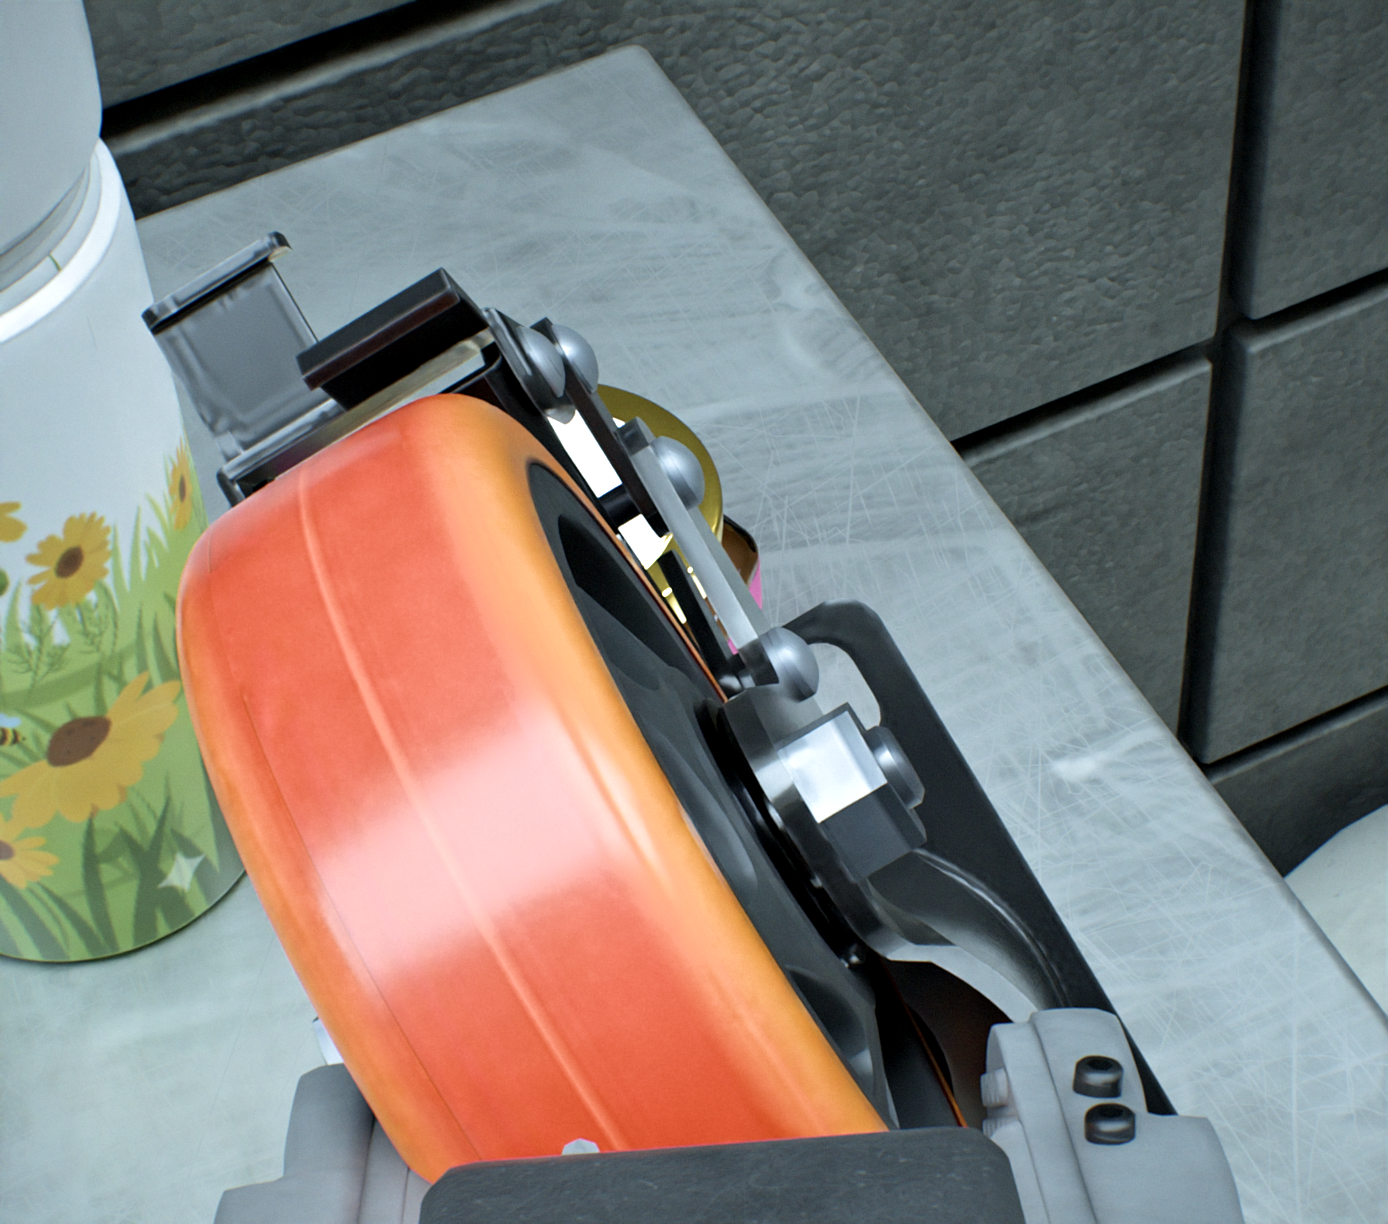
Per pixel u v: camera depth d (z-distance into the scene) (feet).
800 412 1.927
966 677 1.789
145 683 1.566
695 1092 0.780
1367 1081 1.608
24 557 1.463
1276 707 3.332
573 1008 0.777
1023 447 2.823
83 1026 1.668
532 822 0.783
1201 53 2.565
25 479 1.432
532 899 0.779
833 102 2.416
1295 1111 1.599
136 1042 1.660
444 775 0.791
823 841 0.894
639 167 2.076
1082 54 2.503
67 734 1.556
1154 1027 1.635
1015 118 2.520
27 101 1.312
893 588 1.834
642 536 1.626
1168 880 1.694
